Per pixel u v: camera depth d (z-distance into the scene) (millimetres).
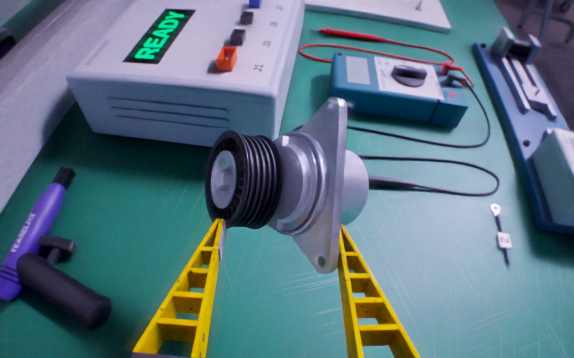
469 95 494
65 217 337
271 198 187
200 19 393
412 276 320
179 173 378
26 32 602
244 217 189
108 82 324
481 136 441
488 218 363
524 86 468
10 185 321
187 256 322
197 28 380
